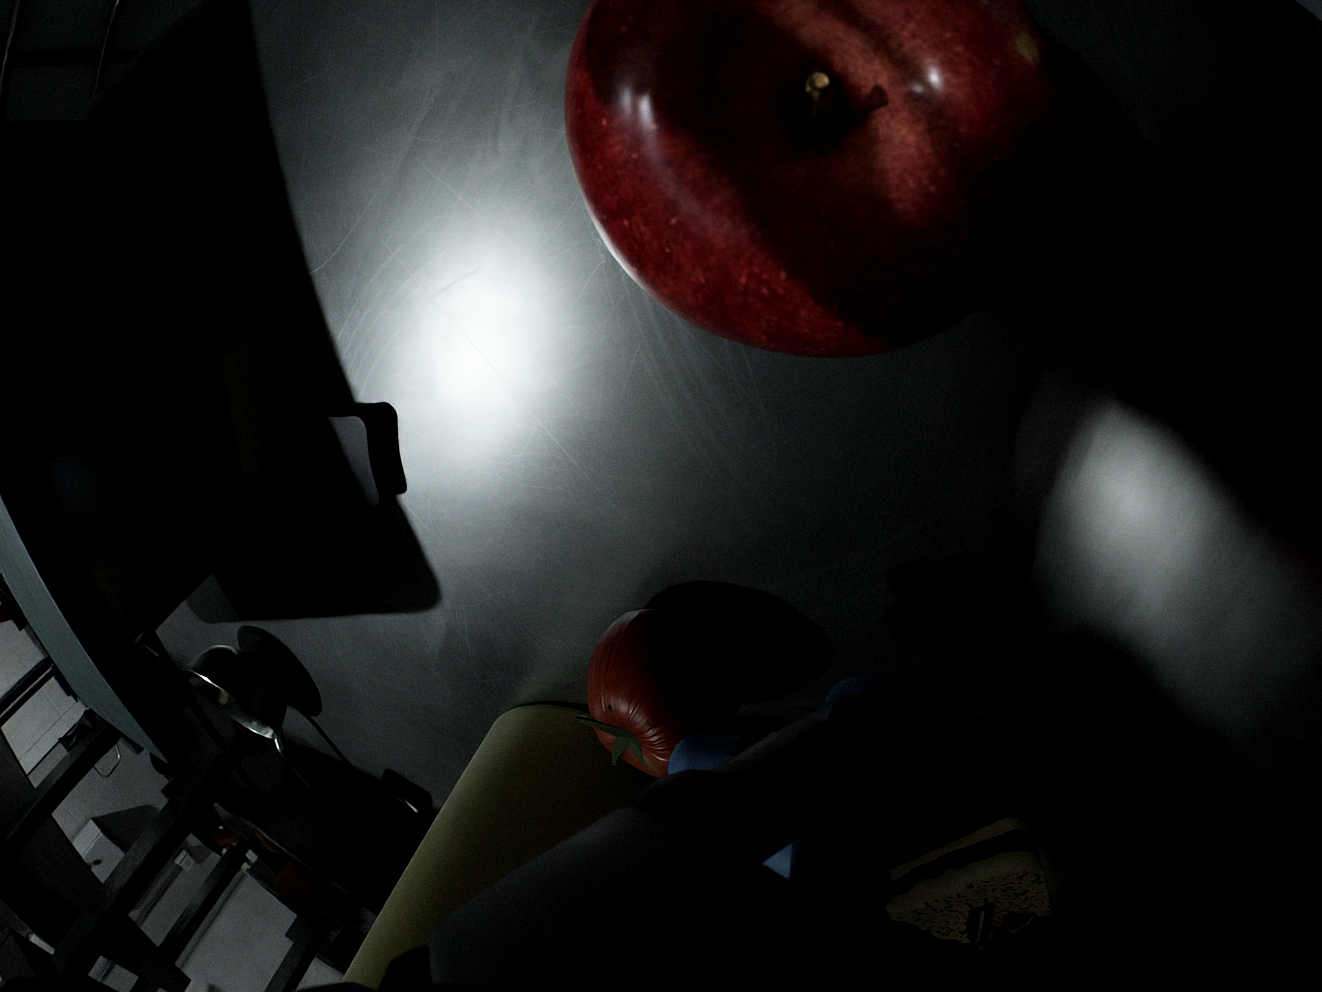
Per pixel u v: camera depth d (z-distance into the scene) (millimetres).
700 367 140
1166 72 63
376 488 177
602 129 51
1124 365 71
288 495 206
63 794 300
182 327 169
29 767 985
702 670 159
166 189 130
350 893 354
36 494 93
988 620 161
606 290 134
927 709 82
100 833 1232
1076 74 73
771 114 50
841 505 152
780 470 151
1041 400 104
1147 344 65
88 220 106
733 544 168
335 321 154
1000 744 189
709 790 60
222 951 1802
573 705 230
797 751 69
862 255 53
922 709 81
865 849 67
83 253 111
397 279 142
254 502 216
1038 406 105
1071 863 68
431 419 168
